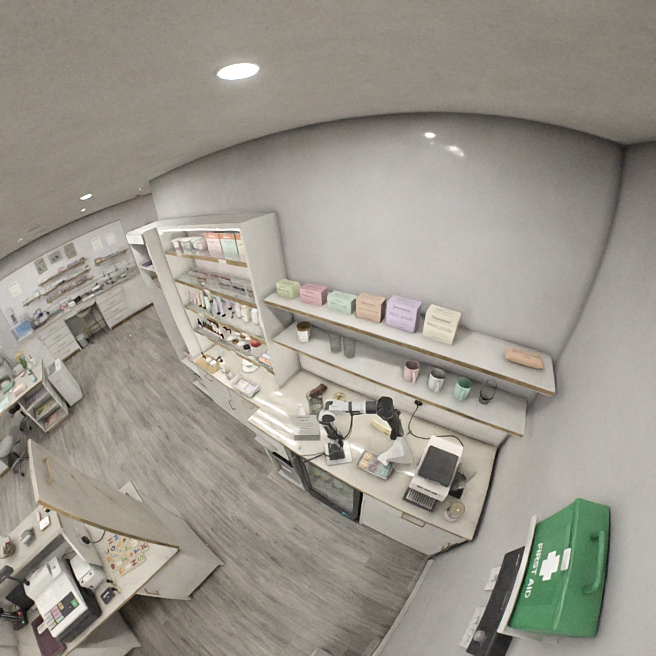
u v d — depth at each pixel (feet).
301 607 3.970
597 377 1.621
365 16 0.544
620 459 0.935
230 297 5.139
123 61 0.502
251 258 4.184
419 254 3.322
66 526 2.608
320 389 5.663
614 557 0.546
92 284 13.837
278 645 3.151
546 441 2.295
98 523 2.041
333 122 2.866
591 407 1.580
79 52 0.309
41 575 1.633
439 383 3.622
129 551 3.051
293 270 4.885
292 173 3.692
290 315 5.549
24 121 0.456
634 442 0.856
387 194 3.101
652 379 0.849
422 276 3.472
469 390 3.407
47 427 7.585
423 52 0.822
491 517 2.833
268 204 4.322
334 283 4.484
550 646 0.468
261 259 4.380
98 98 0.691
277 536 5.489
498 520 2.542
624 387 1.159
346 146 2.994
